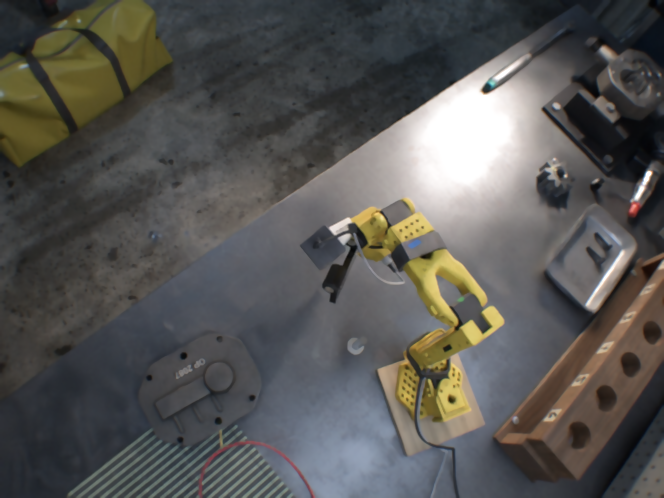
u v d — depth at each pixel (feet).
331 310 2.390
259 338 2.283
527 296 2.597
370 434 2.201
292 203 2.571
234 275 2.375
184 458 2.024
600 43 3.532
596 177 3.001
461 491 2.166
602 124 2.947
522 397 2.382
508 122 3.038
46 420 1.989
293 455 2.114
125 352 2.156
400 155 2.798
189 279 2.331
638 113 2.830
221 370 2.110
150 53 5.791
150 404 2.046
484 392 2.361
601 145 3.048
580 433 2.040
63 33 5.136
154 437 2.035
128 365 2.137
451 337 1.657
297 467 2.097
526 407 2.325
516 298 2.582
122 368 2.128
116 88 5.581
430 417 2.242
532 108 3.123
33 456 1.925
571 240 2.768
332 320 2.373
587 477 2.278
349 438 2.180
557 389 2.386
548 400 2.357
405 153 2.809
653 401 2.490
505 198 2.811
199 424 2.050
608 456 2.335
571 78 3.309
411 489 2.137
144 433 2.033
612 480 2.291
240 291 2.351
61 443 1.966
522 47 3.336
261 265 2.417
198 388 2.084
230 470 2.037
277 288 2.387
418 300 2.485
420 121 2.916
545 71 3.284
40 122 5.213
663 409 2.384
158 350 2.185
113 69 5.333
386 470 2.152
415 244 1.654
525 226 2.763
